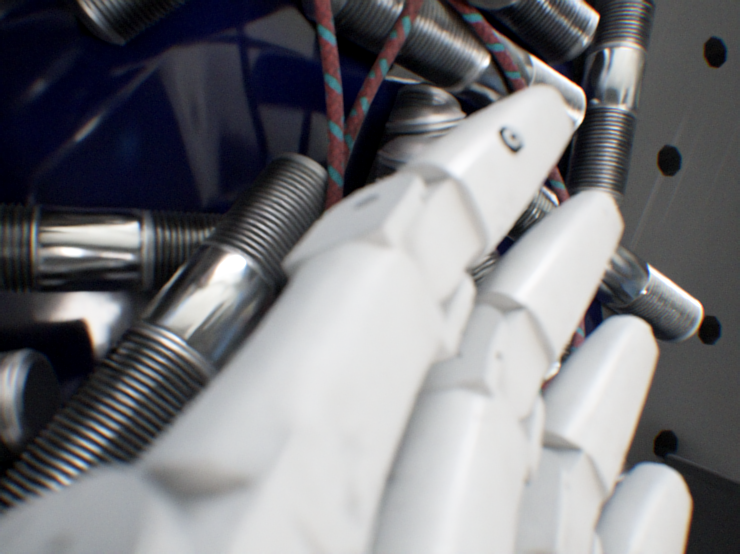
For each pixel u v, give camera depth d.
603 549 0.080
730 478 0.200
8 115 0.139
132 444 0.101
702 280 0.232
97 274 0.127
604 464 0.075
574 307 0.076
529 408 0.067
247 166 0.160
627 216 0.219
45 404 0.110
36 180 0.142
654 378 0.224
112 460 0.097
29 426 0.103
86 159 0.145
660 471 0.089
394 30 0.131
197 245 0.135
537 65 0.167
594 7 0.207
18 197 0.140
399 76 0.179
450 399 0.057
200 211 0.155
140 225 0.130
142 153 0.150
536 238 0.081
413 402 0.060
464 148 0.063
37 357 0.109
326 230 0.056
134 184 0.149
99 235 0.126
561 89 0.175
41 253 0.121
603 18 0.197
